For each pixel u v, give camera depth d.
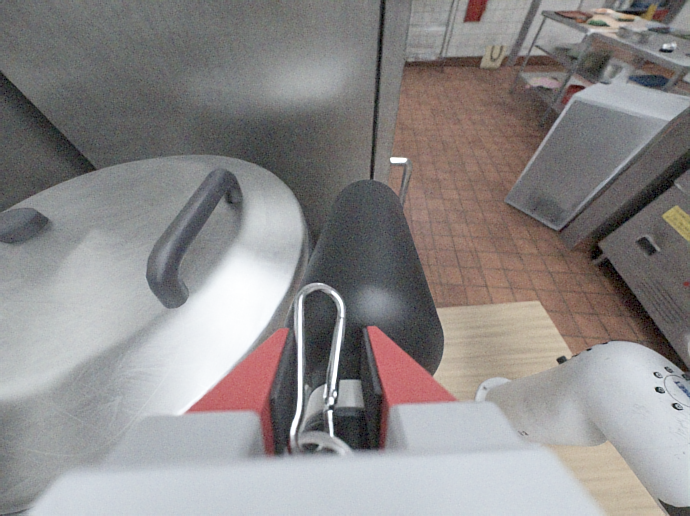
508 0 3.856
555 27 4.051
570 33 4.092
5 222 0.244
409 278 0.120
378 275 0.112
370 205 0.196
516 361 0.527
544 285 1.617
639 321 1.445
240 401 0.055
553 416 0.310
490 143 2.784
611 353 0.253
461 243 1.868
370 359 0.071
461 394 0.492
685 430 0.205
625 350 0.250
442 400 0.055
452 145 2.785
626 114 1.328
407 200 2.206
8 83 0.470
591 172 1.563
